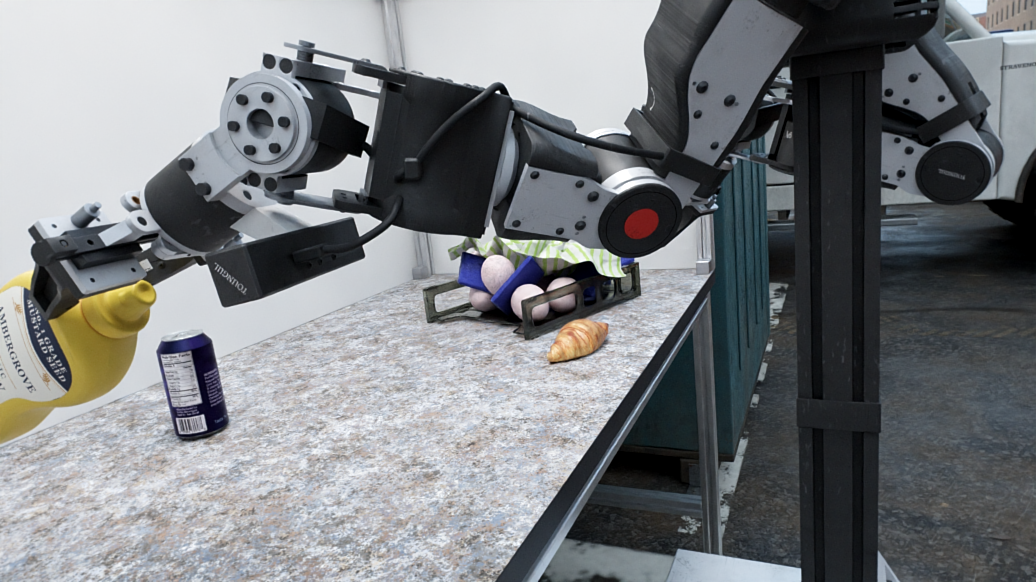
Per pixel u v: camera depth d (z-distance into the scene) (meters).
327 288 1.359
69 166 0.897
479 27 1.479
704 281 1.292
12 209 0.834
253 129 0.362
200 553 0.542
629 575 1.613
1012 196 3.688
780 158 0.698
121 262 0.388
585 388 0.808
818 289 0.540
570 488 0.606
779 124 0.702
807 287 0.534
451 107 0.380
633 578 1.600
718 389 1.885
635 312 1.124
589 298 1.183
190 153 0.368
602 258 1.162
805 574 0.591
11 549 0.580
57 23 0.885
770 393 2.587
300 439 0.748
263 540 0.551
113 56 0.954
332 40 1.379
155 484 0.675
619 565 1.654
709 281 1.333
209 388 0.777
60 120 0.887
